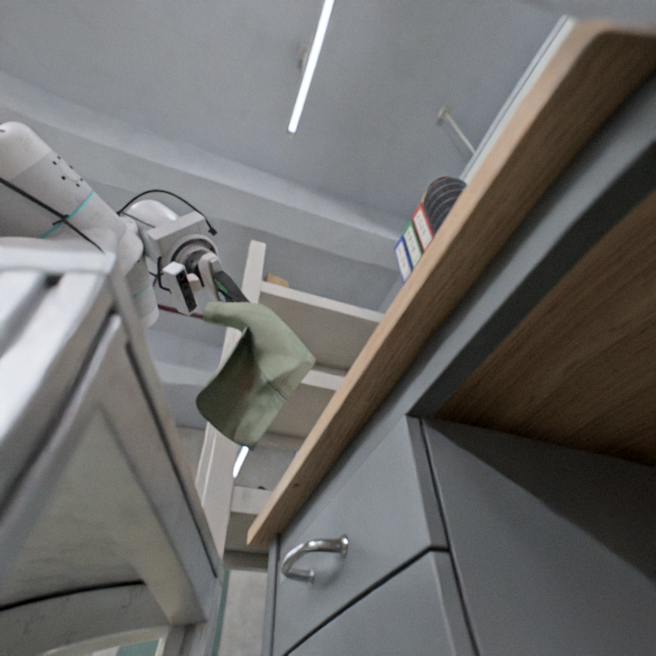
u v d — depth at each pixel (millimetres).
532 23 2768
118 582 459
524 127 251
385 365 393
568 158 262
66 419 158
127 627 437
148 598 452
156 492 261
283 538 641
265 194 3097
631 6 163
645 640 313
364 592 369
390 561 338
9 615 452
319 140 3191
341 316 1366
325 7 1946
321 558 474
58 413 159
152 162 2880
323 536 483
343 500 454
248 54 2808
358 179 3406
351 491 440
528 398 432
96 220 569
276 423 1269
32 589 442
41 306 176
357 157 3285
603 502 384
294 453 6068
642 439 485
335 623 405
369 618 350
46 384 144
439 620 271
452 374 341
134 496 245
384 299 4286
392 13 2685
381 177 3399
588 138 255
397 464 363
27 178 511
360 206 3529
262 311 581
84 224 556
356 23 2710
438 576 283
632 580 340
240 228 3693
